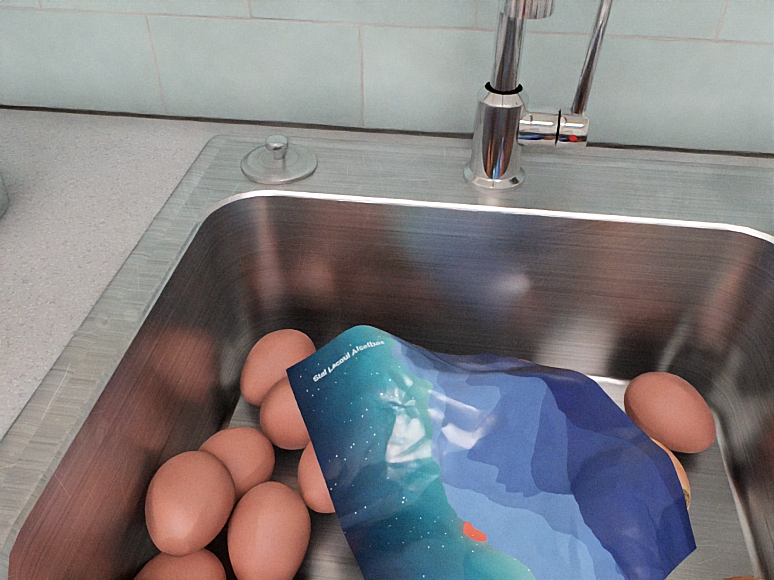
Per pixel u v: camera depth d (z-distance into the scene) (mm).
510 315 633
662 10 574
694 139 641
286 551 480
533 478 477
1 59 691
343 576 513
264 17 626
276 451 598
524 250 590
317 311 662
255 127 686
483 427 509
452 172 615
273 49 644
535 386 513
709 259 570
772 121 620
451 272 614
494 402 516
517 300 622
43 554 375
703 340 613
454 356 610
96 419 421
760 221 555
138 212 573
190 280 545
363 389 520
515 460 494
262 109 685
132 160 638
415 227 592
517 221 575
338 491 507
